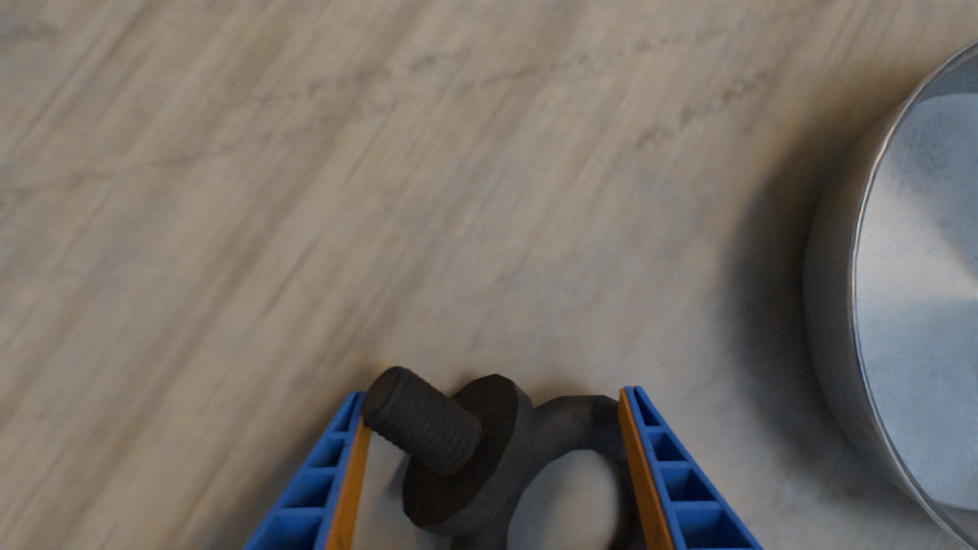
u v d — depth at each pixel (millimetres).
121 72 166
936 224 206
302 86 176
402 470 178
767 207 207
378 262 179
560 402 169
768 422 204
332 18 179
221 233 170
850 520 209
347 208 178
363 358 177
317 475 139
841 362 175
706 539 132
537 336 188
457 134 185
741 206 205
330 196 177
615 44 197
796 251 208
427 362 181
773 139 208
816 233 190
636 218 197
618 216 195
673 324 198
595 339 192
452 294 183
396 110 182
